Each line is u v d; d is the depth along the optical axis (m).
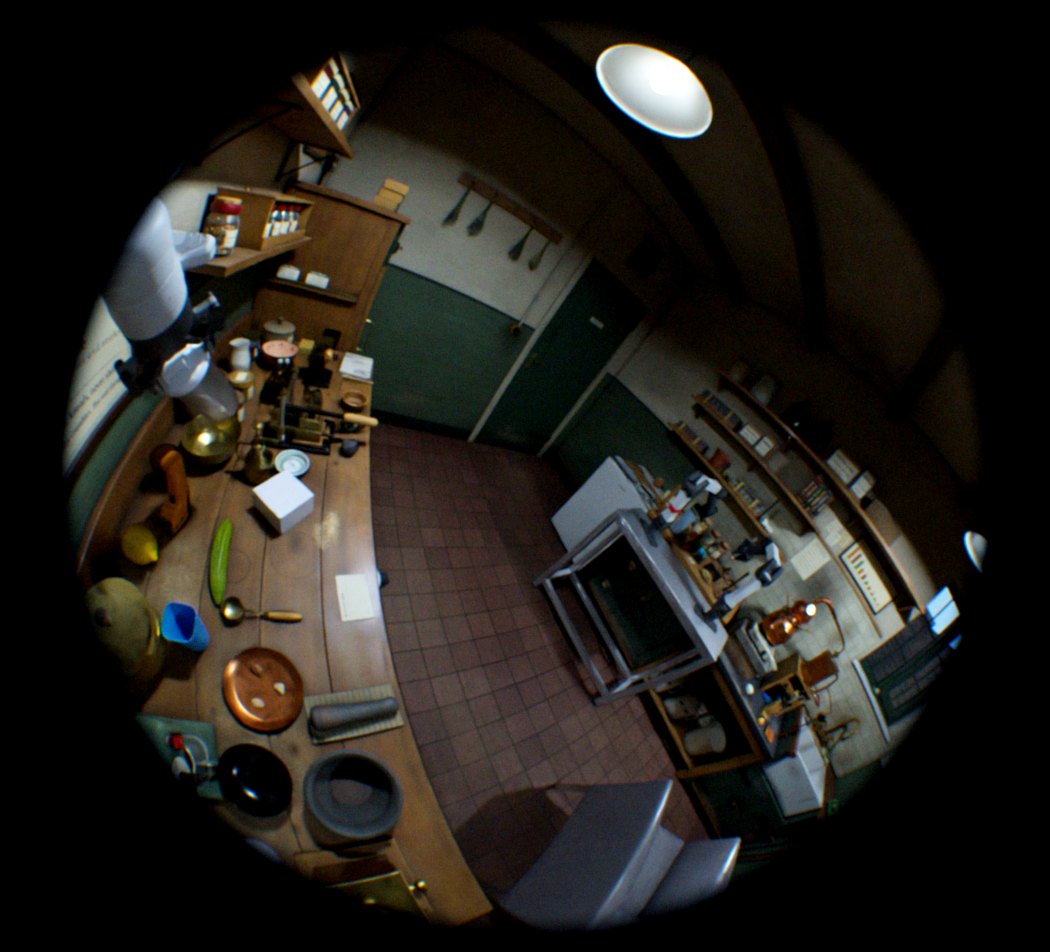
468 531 2.024
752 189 0.722
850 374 1.204
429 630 1.352
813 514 1.301
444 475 2.301
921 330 0.424
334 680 0.381
